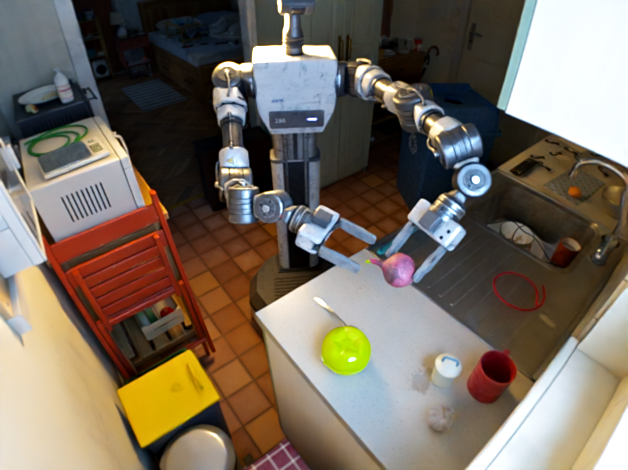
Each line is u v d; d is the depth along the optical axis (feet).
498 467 1.499
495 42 9.107
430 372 2.739
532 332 3.014
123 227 4.089
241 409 5.350
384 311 3.176
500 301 3.266
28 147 3.990
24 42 5.256
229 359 5.982
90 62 15.786
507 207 4.912
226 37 14.469
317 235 2.509
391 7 9.068
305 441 3.865
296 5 3.145
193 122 12.760
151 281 4.606
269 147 8.593
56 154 3.732
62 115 4.954
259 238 8.223
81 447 2.199
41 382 2.137
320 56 3.620
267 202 2.612
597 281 3.443
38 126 4.808
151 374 4.177
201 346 6.152
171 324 5.942
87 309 4.439
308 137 4.784
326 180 9.400
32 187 3.395
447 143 2.311
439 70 10.841
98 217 3.969
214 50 13.560
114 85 15.995
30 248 2.249
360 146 9.564
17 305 2.145
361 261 3.629
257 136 8.402
